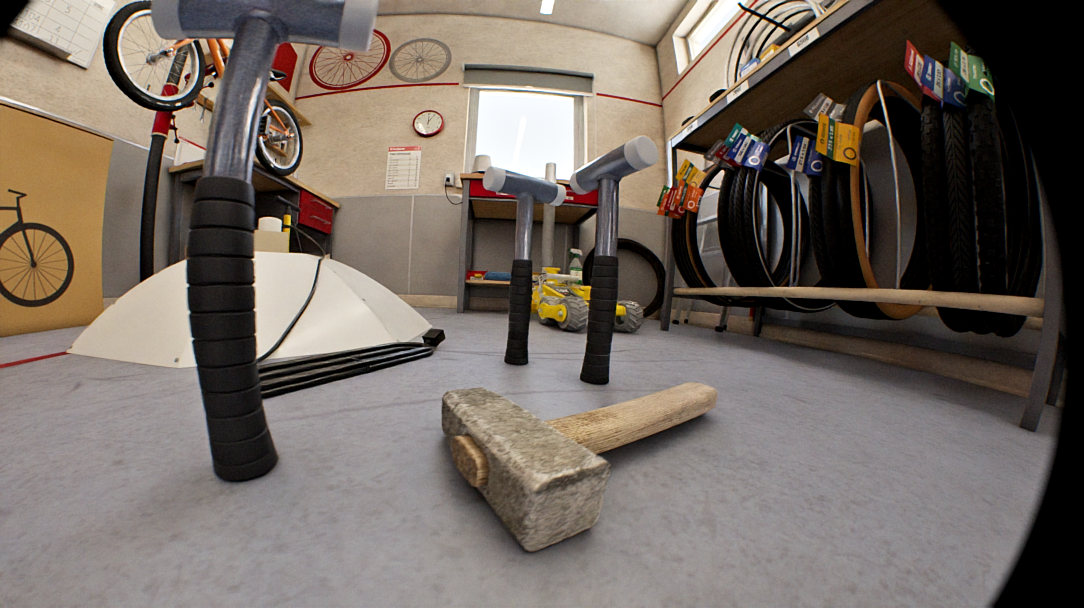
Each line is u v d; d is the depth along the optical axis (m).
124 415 0.179
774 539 0.101
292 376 0.304
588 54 1.928
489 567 0.105
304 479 0.152
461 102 2.043
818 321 0.938
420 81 2.005
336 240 2.256
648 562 0.103
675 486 0.158
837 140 0.354
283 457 0.171
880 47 0.258
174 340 0.358
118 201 0.890
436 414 0.266
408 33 1.906
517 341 0.476
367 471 0.169
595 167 0.347
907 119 0.313
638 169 0.305
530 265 0.460
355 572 0.096
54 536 0.056
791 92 0.593
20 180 0.335
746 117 0.811
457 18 1.874
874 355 0.674
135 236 1.029
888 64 0.287
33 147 0.338
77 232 0.591
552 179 1.419
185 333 0.367
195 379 0.296
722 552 0.101
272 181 1.511
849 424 0.217
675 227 1.054
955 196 0.170
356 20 0.119
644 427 0.195
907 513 0.083
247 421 0.142
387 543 0.114
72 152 0.483
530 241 0.455
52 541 0.053
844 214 0.400
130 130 0.828
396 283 2.315
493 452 0.136
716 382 0.399
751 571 0.087
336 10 0.110
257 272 0.527
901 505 0.091
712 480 0.160
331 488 0.148
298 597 0.079
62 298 0.573
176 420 0.192
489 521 0.134
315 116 2.058
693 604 0.078
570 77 1.964
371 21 0.122
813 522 0.105
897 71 0.285
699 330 1.432
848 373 0.464
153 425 0.176
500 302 2.319
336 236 2.250
